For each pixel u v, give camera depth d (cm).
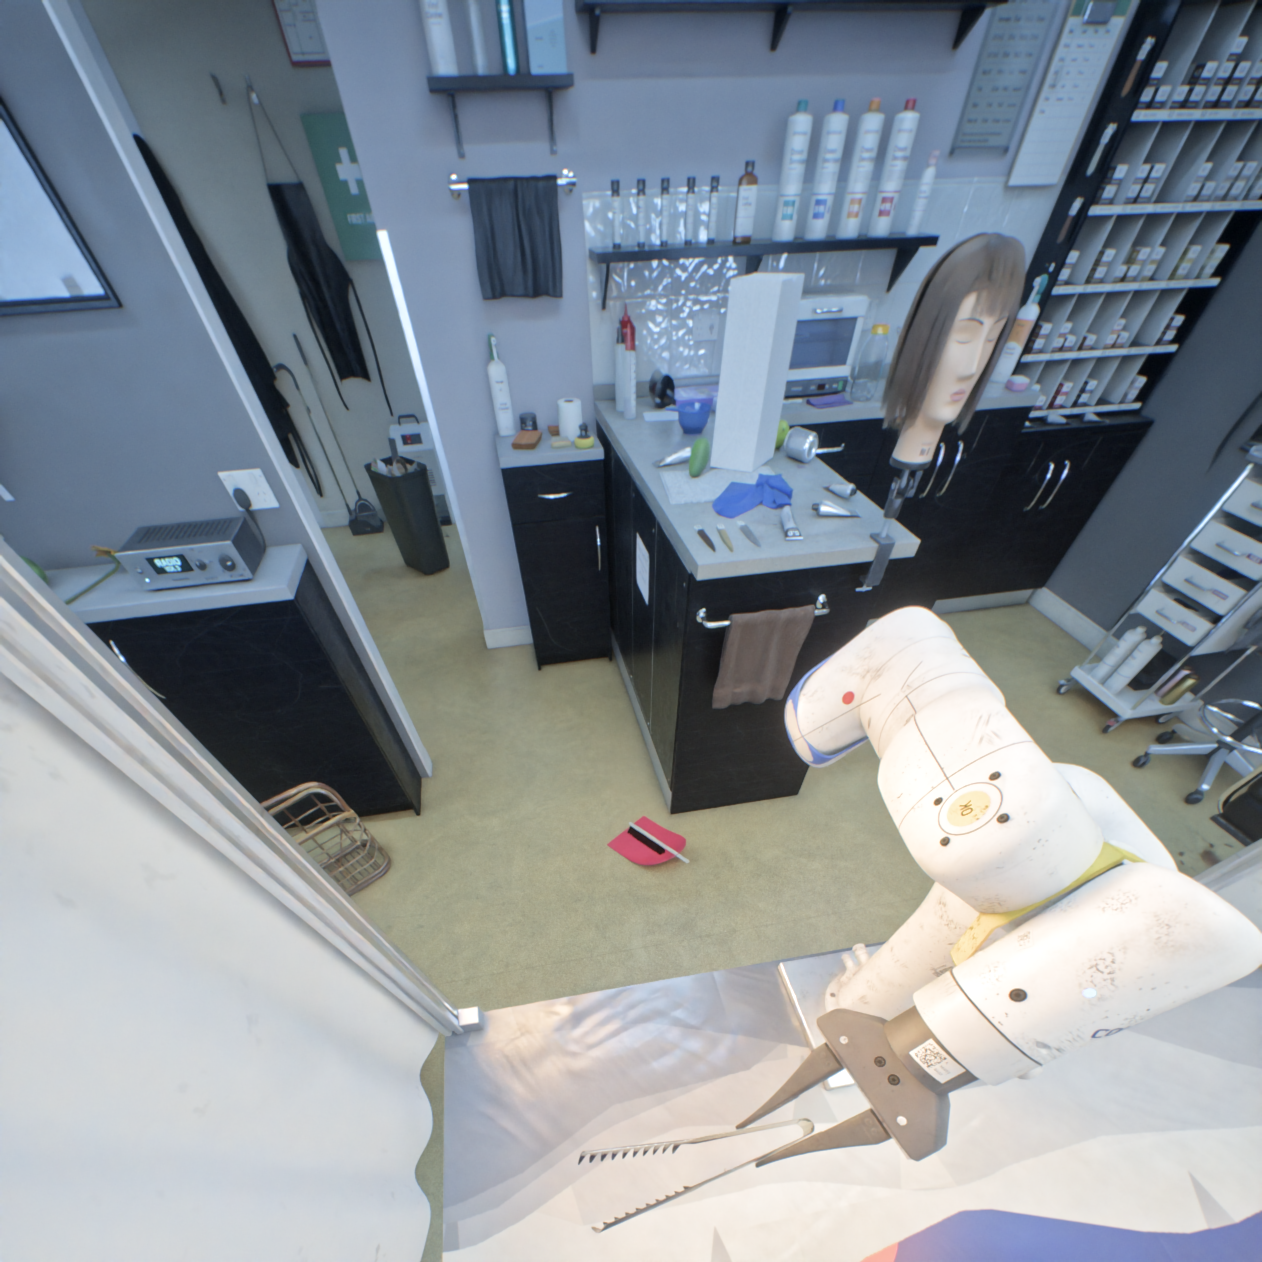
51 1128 20.6
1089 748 212.4
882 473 197.7
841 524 123.6
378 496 286.6
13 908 19.7
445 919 172.3
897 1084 30.4
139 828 26.0
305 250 256.0
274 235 252.6
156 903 27.4
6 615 17.5
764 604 129.4
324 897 35.1
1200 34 137.3
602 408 184.0
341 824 158.2
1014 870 23.3
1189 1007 63.4
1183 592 182.8
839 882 176.9
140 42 206.8
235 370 108.0
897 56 140.2
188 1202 25.0
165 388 106.9
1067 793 21.9
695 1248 50.8
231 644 131.1
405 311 163.8
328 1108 38.5
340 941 39.8
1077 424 206.5
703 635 133.7
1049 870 23.5
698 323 177.7
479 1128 57.6
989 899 26.1
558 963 162.0
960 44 139.1
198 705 143.2
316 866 34.8
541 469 183.0
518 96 135.4
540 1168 55.2
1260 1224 50.7
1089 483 225.4
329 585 144.4
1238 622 175.4
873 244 159.2
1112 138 150.8
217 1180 27.6
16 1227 17.8
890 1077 30.7
